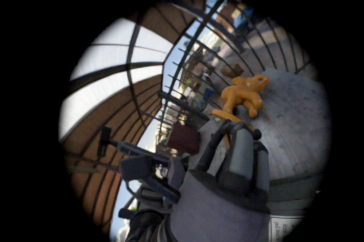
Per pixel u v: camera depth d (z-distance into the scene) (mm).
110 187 2123
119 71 1691
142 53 2159
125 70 1956
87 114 932
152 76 4685
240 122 57
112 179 2500
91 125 1243
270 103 139
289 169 62
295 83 63
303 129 53
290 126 81
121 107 2904
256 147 57
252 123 188
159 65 4634
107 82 1419
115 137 2972
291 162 63
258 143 58
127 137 4295
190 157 511
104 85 1339
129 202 91
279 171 78
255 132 73
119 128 3132
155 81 5721
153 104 7519
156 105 8446
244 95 160
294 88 69
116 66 1340
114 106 2393
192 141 452
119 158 3473
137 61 2363
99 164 1582
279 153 92
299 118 63
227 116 176
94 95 1056
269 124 134
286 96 93
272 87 134
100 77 969
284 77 91
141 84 3987
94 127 1416
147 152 475
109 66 1082
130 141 4758
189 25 2139
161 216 79
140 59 2433
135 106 4365
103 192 1498
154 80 5459
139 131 6080
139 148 461
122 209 56
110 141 307
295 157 58
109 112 2161
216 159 277
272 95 134
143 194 132
